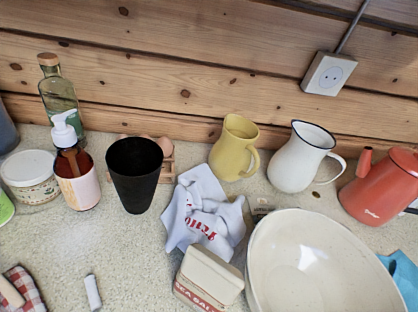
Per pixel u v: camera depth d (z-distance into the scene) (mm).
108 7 404
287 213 391
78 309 314
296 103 568
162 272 368
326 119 609
